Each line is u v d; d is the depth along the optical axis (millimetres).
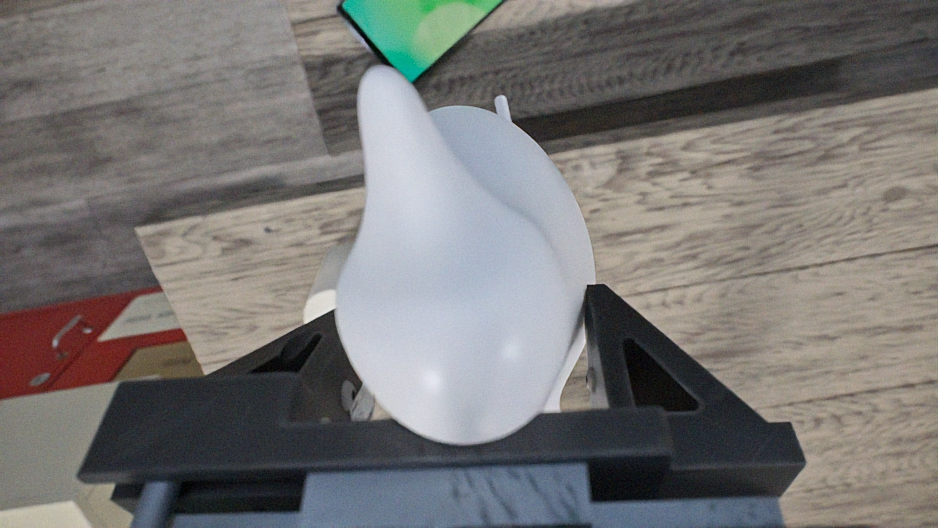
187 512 98
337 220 484
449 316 72
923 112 457
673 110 1199
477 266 74
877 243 513
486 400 74
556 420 83
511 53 705
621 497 90
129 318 1179
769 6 689
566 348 85
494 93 727
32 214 1256
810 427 617
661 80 726
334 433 85
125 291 1355
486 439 81
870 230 506
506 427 80
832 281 530
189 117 1170
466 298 72
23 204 1244
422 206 77
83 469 86
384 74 76
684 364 115
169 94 1147
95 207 1254
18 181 1219
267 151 1209
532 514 77
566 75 719
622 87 729
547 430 82
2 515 566
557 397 229
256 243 491
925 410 612
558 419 83
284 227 485
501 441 82
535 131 1210
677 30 699
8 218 1258
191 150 1202
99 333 1145
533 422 83
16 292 1346
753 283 528
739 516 79
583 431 81
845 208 495
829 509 682
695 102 1192
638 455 79
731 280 527
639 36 701
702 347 561
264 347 117
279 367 115
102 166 1211
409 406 76
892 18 700
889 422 618
